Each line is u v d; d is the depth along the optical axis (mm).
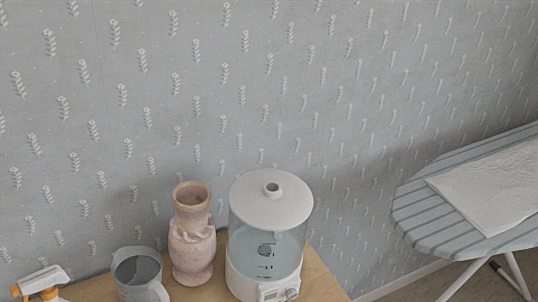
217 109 1117
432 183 1412
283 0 1032
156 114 1044
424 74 1414
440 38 1355
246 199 1060
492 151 1556
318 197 1514
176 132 1098
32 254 1101
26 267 1114
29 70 860
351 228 1723
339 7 1117
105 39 894
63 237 1116
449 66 1450
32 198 1016
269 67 1119
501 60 1566
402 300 2188
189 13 945
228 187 1288
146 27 919
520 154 1549
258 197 1061
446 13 1307
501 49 1530
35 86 882
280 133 1264
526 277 2342
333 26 1141
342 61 1222
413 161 1663
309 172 1419
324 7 1096
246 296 1170
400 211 1327
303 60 1157
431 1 1252
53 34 844
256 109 1175
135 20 901
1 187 966
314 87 1227
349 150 1451
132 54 937
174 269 1235
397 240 1954
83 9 844
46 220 1065
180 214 1082
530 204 1385
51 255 1130
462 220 1322
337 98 1293
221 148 1194
